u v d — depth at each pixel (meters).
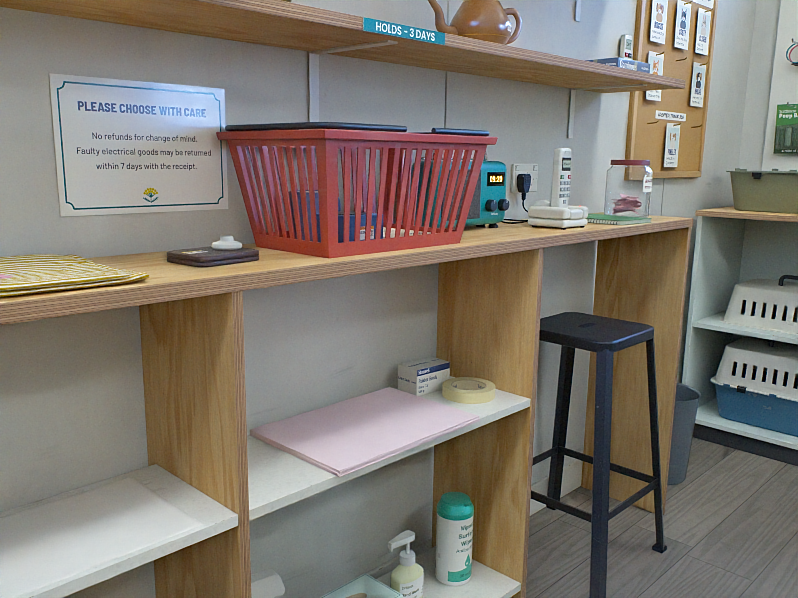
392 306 1.667
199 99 1.242
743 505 2.319
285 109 1.375
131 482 1.168
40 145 1.074
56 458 1.161
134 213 1.193
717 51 2.731
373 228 1.242
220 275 0.984
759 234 3.009
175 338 1.132
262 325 1.411
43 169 1.082
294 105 1.389
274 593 1.273
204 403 1.095
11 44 1.027
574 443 2.388
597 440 1.766
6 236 1.059
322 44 1.302
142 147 1.183
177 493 1.133
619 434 2.308
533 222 1.726
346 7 1.443
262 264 1.088
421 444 1.351
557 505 1.863
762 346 2.806
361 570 1.726
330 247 1.155
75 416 1.172
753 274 3.047
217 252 1.087
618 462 2.324
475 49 1.361
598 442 1.766
